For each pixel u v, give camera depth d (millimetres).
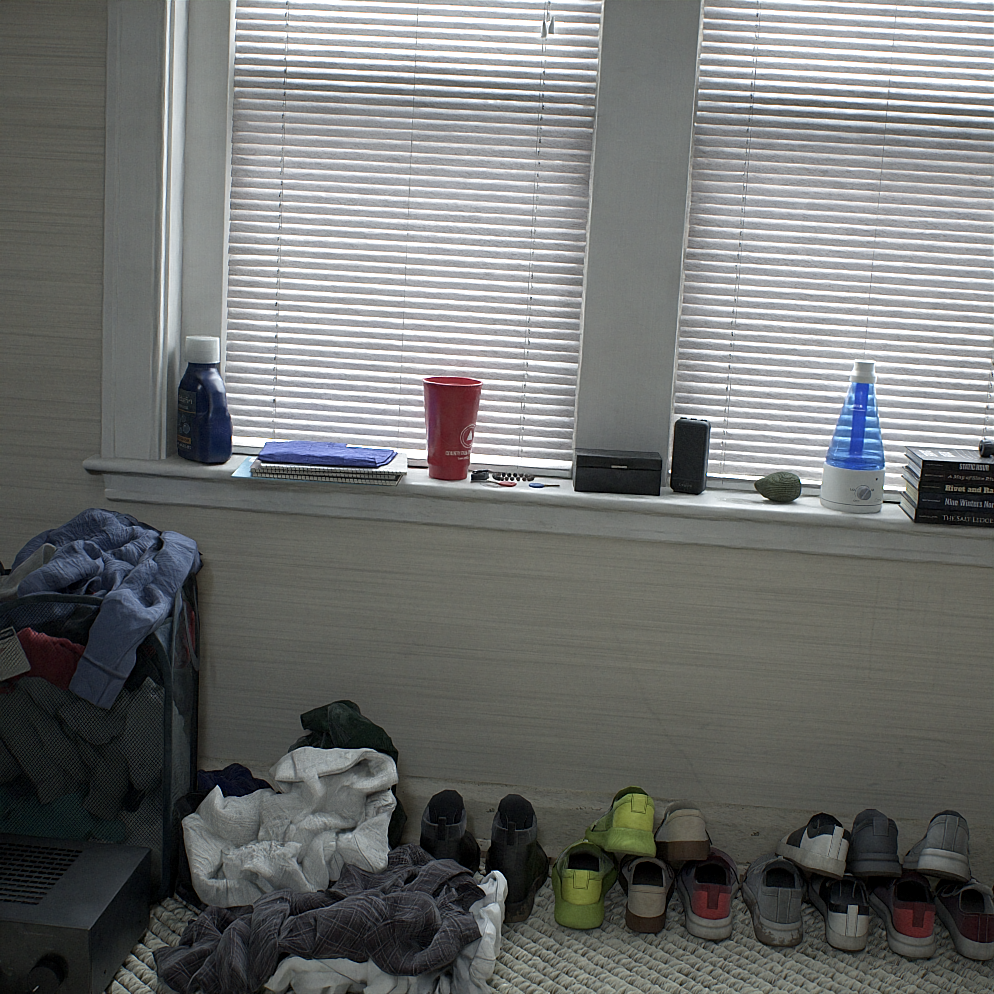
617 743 3276
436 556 3241
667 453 3249
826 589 3178
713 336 3211
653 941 2967
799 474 3244
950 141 3104
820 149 3127
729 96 3126
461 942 2683
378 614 3274
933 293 3156
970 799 3227
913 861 3077
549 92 3162
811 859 2962
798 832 3088
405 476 3219
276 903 2724
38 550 3034
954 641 3173
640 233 3175
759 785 3264
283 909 2707
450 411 3161
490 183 3201
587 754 3286
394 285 3252
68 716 2876
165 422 3243
